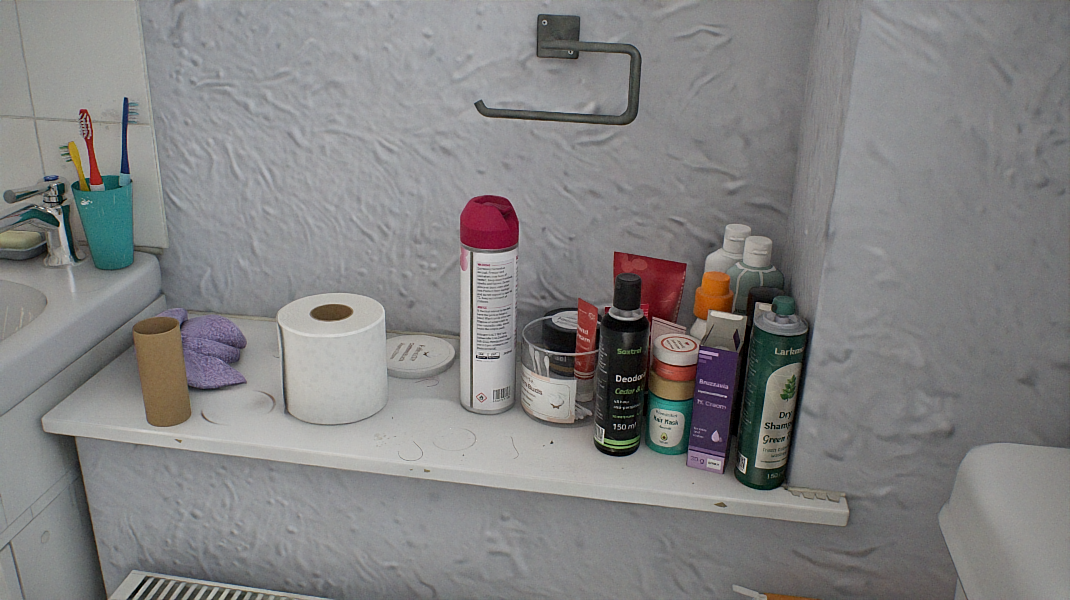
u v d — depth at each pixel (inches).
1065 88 26.58
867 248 29.32
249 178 42.45
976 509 20.10
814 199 32.29
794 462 32.70
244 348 42.21
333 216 42.51
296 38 39.59
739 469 33.24
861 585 34.13
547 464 34.15
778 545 34.09
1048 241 28.34
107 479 38.19
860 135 28.07
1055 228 28.15
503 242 34.63
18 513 35.81
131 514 38.70
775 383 31.25
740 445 33.01
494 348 36.19
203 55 40.57
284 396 37.15
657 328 35.82
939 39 26.63
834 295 30.11
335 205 42.30
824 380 31.29
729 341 32.84
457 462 34.12
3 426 34.58
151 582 38.09
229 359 40.20
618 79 38.08
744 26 36.51
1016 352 29.82
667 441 34.66
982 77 26.85
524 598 36.96
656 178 39.40
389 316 44.03
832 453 32.24
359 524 36.85
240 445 35.00
